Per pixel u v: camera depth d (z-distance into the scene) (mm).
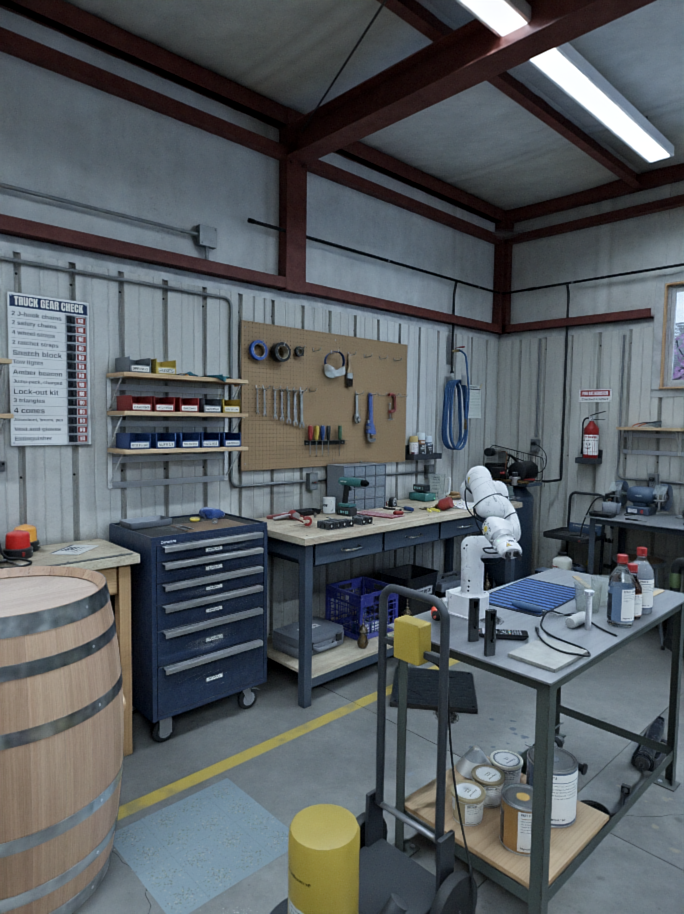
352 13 2614
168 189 3022
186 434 3103
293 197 3485
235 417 3235
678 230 4156
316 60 2932
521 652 1758
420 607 3966
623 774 2520
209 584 2779
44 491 2697
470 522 3998
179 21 2683
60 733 1668
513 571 4423
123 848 2045
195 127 3104
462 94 3249
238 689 2931
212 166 3184
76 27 2615
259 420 3463
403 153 4001
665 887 1910
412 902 1682
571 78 2786
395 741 2752
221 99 3165
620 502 4277
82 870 1773
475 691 3272
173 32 2771
